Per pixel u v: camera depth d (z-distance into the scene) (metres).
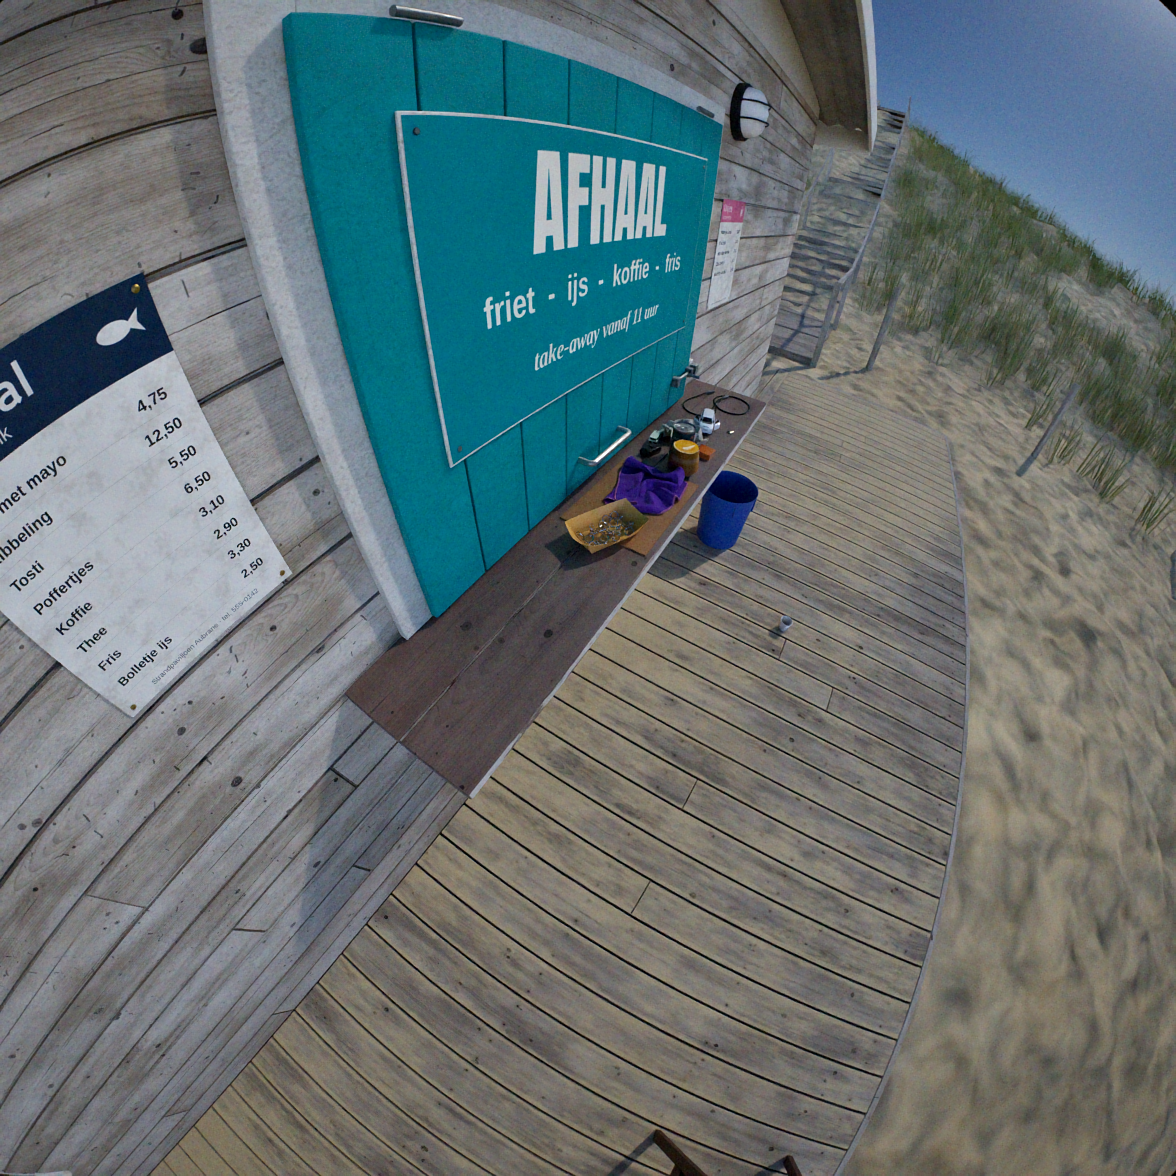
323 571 0.619
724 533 2.364
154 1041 0.480
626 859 1.437
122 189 0.185
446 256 0.482
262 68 0.196
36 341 0.189
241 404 0.403
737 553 2.465
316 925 0.964
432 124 0.350
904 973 1.085
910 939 1.164
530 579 0.956
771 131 1.197
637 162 0.669
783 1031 1.018
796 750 1.702
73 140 0.120
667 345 1.220
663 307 1.069
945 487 3.100
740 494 2.418
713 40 0.653
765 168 1.321
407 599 0.791
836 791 1.578
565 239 0.642
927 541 2.619
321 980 1.083
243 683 0.555
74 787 0.343
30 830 0.280
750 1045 0.999
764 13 0.714
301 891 0.856
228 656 0.517
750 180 1.261
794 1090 0.890
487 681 0.793
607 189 0.651
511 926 1.276
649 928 1.279
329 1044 0.942
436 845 1.444
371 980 1.111
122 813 0.409
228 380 0.376
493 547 0.930
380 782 0.998
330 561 0.623
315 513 0.563
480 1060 0.975
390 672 0.797
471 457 0.740
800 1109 0.826
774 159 1.354
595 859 1.437
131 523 0.341
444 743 0.713
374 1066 0.919
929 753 1.656
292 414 0.466
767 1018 1.054
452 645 0.841
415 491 0.661
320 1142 0.699
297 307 0.385
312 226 0.345
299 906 0.867
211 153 0.229
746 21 0.686
